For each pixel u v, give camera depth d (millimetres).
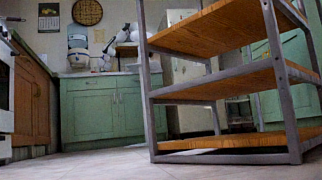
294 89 1738
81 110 2807
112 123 2837
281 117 1886
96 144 2809
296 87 1717
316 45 1593
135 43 3207
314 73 842
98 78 2906
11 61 1517
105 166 930
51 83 2834
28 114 1911
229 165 651
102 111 2845
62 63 3347
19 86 1754
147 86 910
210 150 1150
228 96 1105
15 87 1678
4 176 860
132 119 2885
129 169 774
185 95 936
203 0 3931
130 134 2839
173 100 1000
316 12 1652
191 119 2802
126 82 2954
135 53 3373
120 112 2870
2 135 1351
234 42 1056
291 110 552
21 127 1736
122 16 3637
